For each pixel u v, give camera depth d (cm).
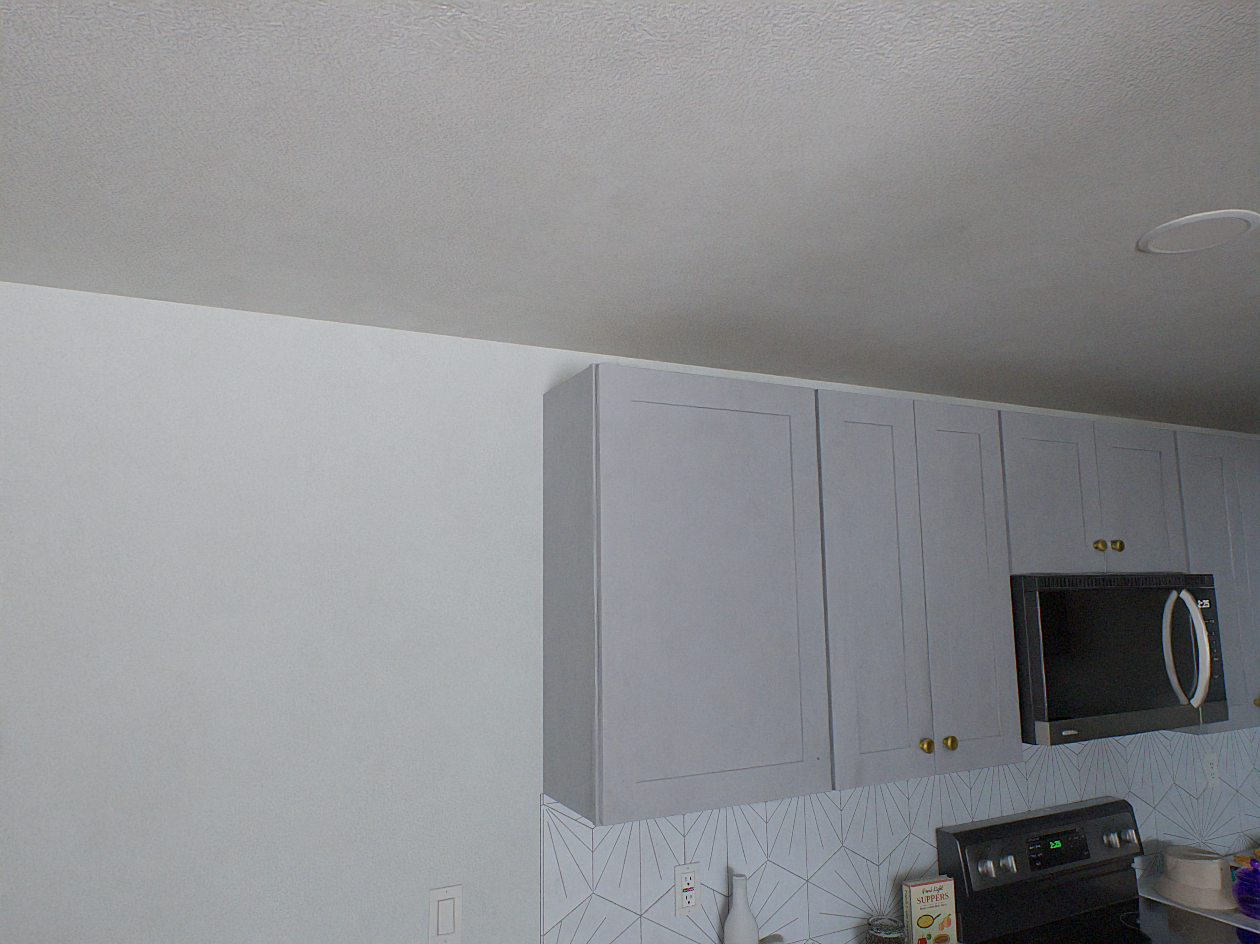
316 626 172.7
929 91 100.3
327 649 173.1
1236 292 171.8
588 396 176.8
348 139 108.9
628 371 175.2
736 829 209.9
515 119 104.9
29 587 151.9
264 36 88.6
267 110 102.1
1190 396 267.9
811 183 122.7
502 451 195.3
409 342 188.7
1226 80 98.9
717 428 184.1
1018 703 213.9
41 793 149.0
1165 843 282.1
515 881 184.3
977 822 242.8
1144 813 279.2
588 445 175.6
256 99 99.8
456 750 182.1
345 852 169.8
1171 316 186.8
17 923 145.3
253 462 171.2
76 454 157.7
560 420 190.5
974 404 268.0
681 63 94.2
